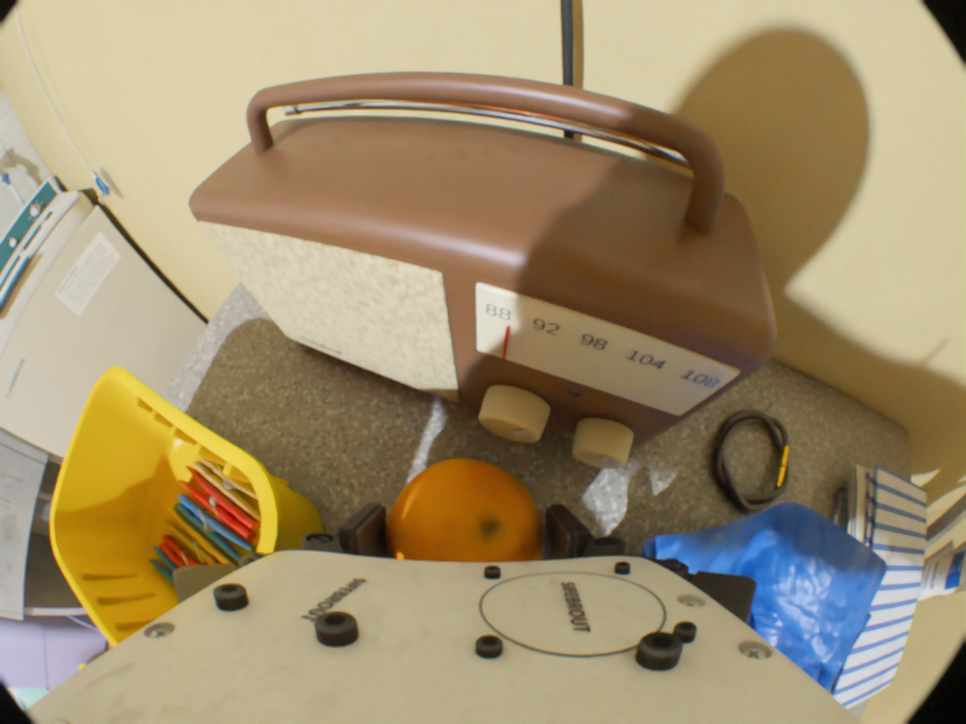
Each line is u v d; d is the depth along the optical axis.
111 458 0.132
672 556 0.127
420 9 0.111
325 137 0.117
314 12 0.117
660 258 0.077
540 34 0.110
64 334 0.434
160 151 0.259
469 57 0.131
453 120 0.118
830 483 0.153
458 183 0.093
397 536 0.116
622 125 0.068
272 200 0.098
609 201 0.088
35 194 0.374
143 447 0.158
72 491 0.099
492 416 0.135
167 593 0.121
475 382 0.152
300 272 0.121
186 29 0.118
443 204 0.088
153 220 0.440
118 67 0.139
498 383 0.143
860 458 0.156
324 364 0.217
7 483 0.255
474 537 0.109
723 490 0.166
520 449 0.187
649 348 0.083
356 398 0.205
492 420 0.137
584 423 0.137
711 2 0.063
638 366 0.092
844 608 0.070
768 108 0.088
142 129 0.227
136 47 0.122
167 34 0.118
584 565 0.063
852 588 0.072
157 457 0.169
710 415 0.191
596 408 0.128
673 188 0.094
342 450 0.189
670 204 0.089
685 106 0.111
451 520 0.110
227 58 0.147
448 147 0.105
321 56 0.145
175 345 0.824
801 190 0.108
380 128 0.117
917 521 0.082
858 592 0.069
